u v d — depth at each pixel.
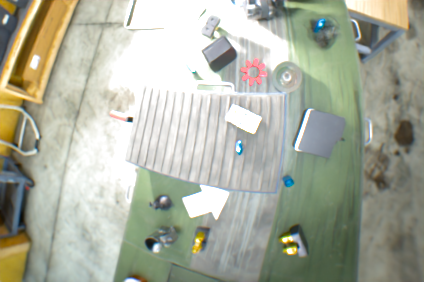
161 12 0.871
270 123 0.318
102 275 0.446
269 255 0.171
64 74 1.669
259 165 0.277
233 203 0.316
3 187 0.974
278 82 0.446
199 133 0.377
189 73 0.607
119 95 1.286
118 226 0.696
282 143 0.282
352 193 0.168
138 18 0.918
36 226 0.771
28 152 1.242
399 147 0.285
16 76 1.732
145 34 1.488
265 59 0.512
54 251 0.597
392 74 0.481
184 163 0.348
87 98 1.393
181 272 0.210
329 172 0.240
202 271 0.198
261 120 0.331
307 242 0.151
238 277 0.157
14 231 0.645
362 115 0.266
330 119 0.295
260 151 0.294
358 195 0.156
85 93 1.431
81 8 2.126
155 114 0.450
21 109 1.579
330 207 0.180
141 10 0.928
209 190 0.367
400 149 0.277
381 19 0.402
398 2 0.369
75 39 1.873
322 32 0.454
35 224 0.786
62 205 0.880
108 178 0.940
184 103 0.435
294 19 0.526
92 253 0.573
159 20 0.852
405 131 0.300
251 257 0.186
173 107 0.441
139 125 0.450
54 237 0.687
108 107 1.267
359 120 0.265
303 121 0.337
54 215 0.828
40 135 1.374
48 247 0.624
